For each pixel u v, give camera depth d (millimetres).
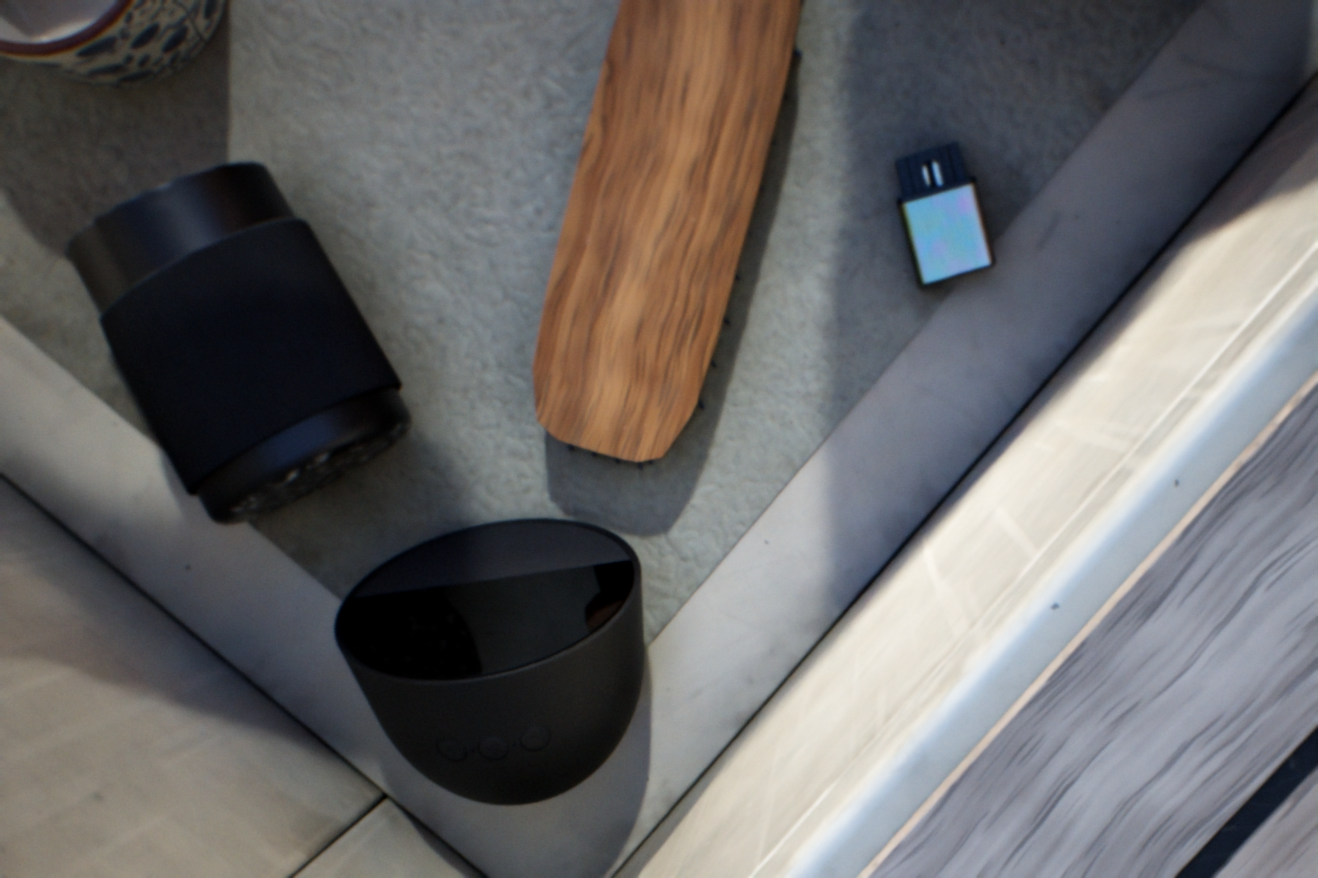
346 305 751
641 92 739
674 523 815
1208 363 437
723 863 529
